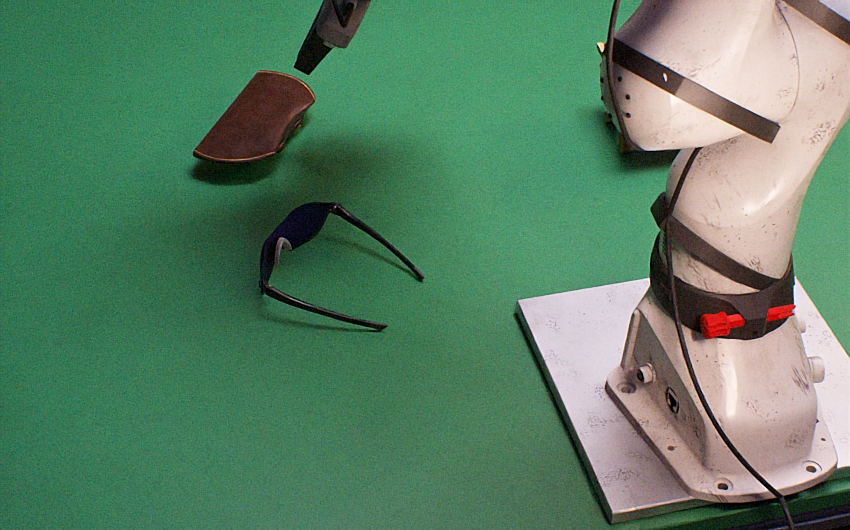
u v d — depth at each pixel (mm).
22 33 1913
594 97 1818
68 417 1428
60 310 1537
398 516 1343
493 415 1434
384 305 1545
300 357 1489
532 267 1590
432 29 1926
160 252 1604
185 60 1871
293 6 1964
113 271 1581
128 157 1725
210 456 1394
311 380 1466
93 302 1546
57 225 1636
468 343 1505
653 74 1163
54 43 1897
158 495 1359
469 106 1803
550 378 1451
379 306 1544
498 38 1911
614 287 1545
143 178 1697
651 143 1197
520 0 1978
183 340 1506
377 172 1708
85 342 1503
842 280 1578
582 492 1365
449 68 1861
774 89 1192
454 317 1533
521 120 1783
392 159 1726
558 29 1928
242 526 1334
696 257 1312
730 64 1165
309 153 1733
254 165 1716
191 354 1492
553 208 1662
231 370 1476
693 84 1162
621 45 1184
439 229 1635
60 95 1814
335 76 1847
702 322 1315
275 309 1540
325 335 1513
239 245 1613
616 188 1689
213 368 1477
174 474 1377
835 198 1678
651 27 1174
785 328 1352
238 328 1519
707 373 1334
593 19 1946
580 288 1566
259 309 1540
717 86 1169
